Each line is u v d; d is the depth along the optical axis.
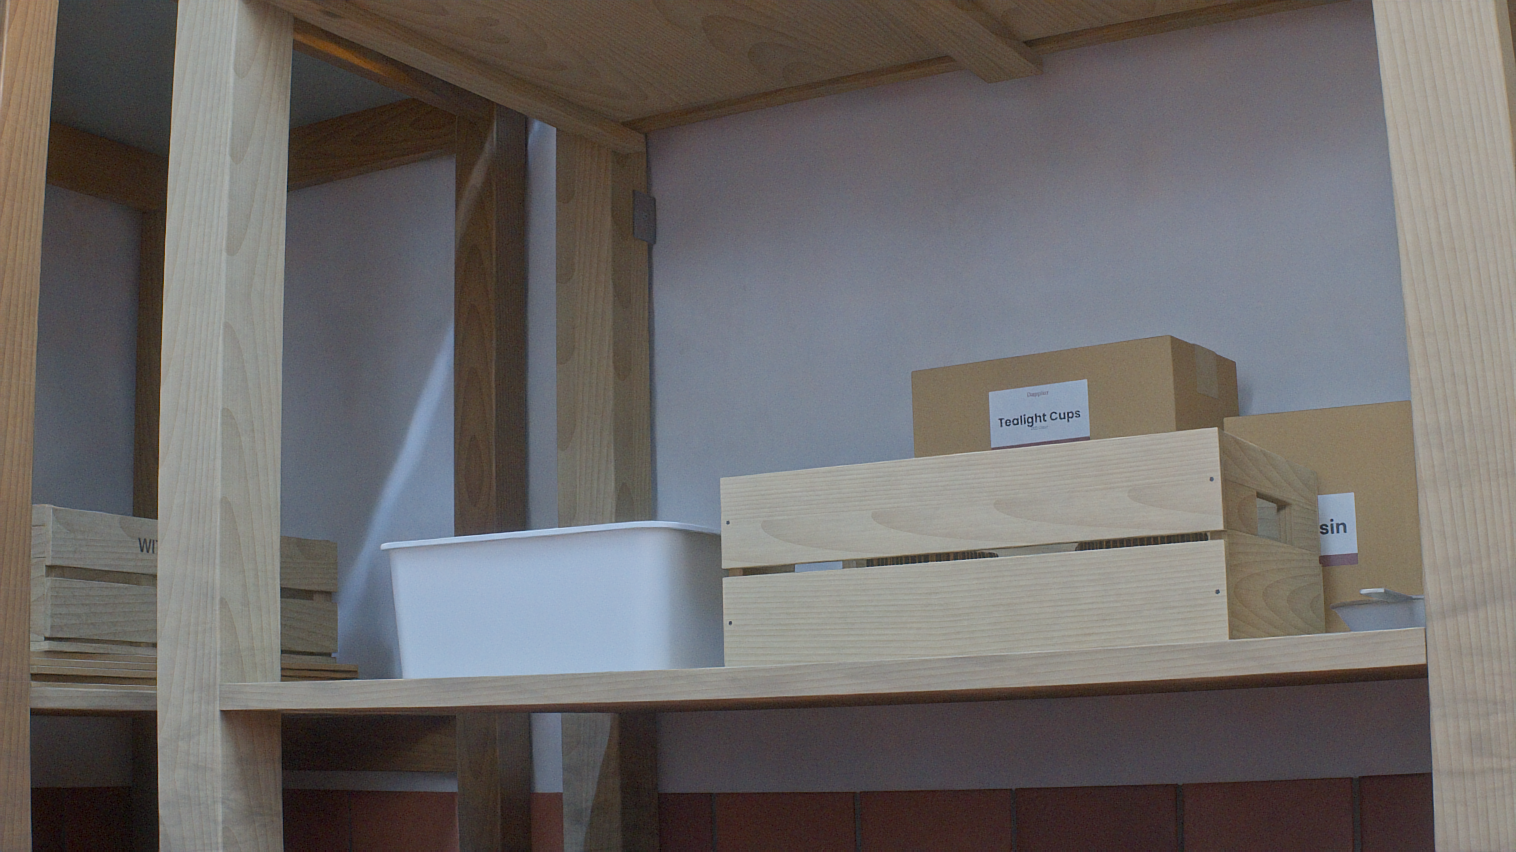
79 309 2.241
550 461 2.041
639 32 1.660
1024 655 1.095
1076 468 1.228
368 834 2.089
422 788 2.072
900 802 1.788
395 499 2.138
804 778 1.850
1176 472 1.195
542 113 1.821
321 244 2.241
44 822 2.096
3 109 1.452
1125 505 1.209
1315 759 1.616
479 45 1.675
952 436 1.616
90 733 2.189
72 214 2.242
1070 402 1.558
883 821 1.794
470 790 1.960
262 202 1.488
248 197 1.474
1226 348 1.699
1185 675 1.047
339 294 2.217
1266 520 1.426
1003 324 1.807
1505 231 0.990
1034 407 1.576
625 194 1.965
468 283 2.040
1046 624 1.225
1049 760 1.734
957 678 1.113
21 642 1.423
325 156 2.189
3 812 1.387
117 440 2.278
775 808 1.850
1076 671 1.078
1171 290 1.731
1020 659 1.095
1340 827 1.587
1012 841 1.733
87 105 2.098
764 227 1.947
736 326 1.949
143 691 1.606
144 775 2.196
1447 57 1.015
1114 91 1.780
